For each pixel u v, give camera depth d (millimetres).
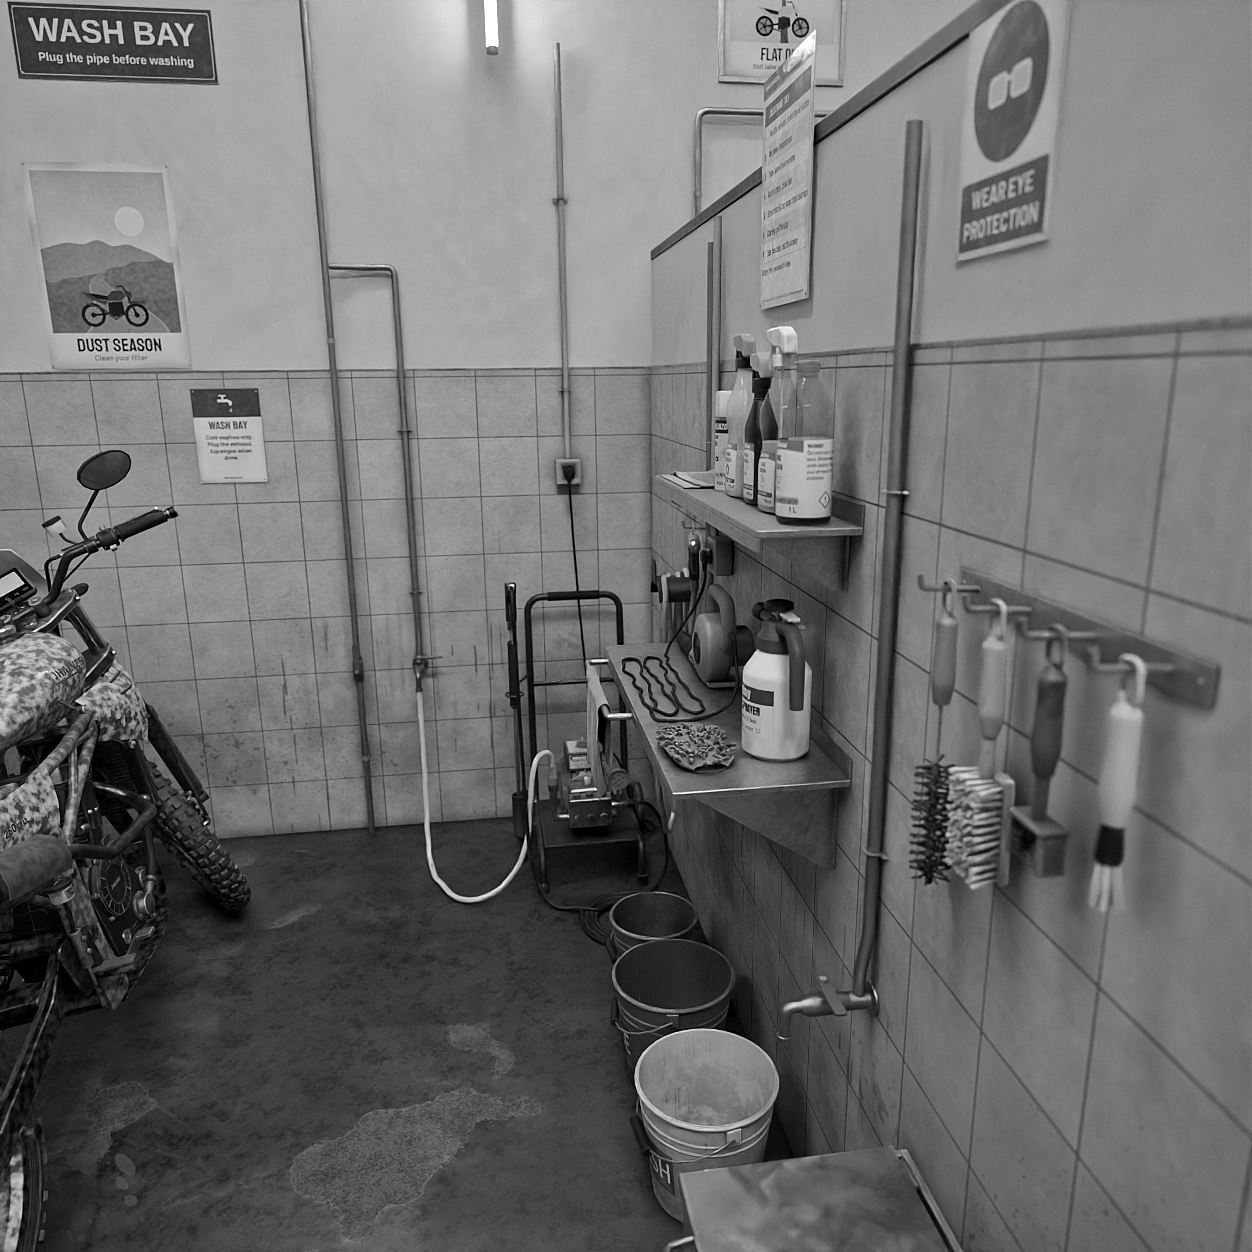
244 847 3388
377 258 3078
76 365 3019
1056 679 918
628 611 3477
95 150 2890
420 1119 2130
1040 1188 1071
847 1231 1288
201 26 2851
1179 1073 838
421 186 3046
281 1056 2335
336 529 3254
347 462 3207
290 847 3385
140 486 3129
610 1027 2426
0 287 2939
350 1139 2076
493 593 3388
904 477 1332
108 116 2873
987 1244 1199
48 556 3138
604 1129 2096
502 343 3197
